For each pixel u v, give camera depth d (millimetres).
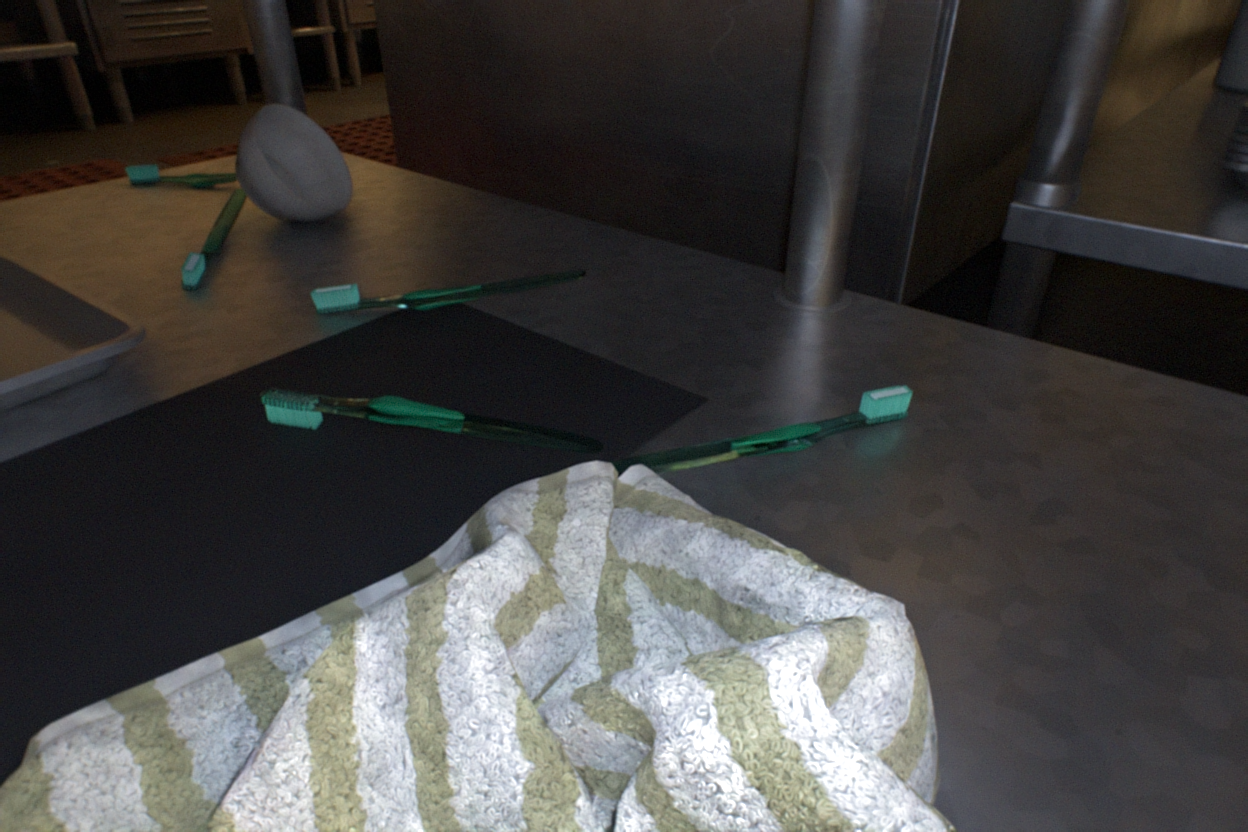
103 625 320
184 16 2126
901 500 388
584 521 310
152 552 356
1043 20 794
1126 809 256
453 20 952
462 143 1027
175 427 441
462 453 419
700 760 191
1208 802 258
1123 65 1109
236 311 572
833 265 557
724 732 189
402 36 1019
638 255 663
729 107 769
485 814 219
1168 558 353
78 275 627
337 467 409
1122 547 359
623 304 581
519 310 572
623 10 801
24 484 398
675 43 778
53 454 420
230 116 2223
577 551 299
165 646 311
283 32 879
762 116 751
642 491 355
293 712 226
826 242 548
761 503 386
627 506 347
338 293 563
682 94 795
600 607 303
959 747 274
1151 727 281
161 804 249
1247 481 400
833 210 537
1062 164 686
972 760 270
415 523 372
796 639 200
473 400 465
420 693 229
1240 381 975
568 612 271
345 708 232
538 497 331
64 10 2019
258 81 2666
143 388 480
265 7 860
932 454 420
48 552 356
